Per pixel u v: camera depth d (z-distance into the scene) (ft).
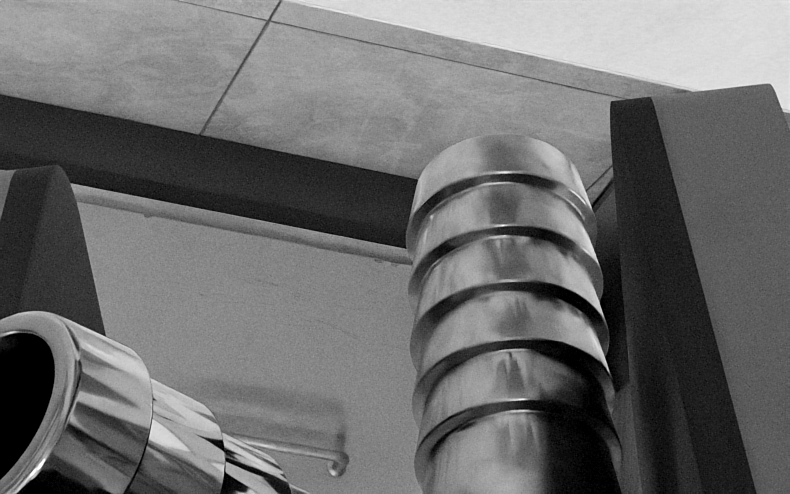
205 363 7.126
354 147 7.645
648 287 0.285
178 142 7.603
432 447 0.335
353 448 7.181
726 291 0.268
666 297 0.269
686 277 0.272
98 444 0.233
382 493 7.158
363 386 7.266
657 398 0.292
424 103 7.309
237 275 7.265
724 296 0.268
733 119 0.305
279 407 7.151
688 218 0.284
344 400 7.229
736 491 0.235
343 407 7.219
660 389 0.284
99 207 7.200
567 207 0.362
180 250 7.234
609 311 7.471
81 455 0.231
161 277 7.182
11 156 7.399
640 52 1.650
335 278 7.369
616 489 0.327
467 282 0.346
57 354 0.237
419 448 0.337
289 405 7.164
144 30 6.994
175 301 7.168
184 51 7.101
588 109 7.265
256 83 7.265
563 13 1.605
